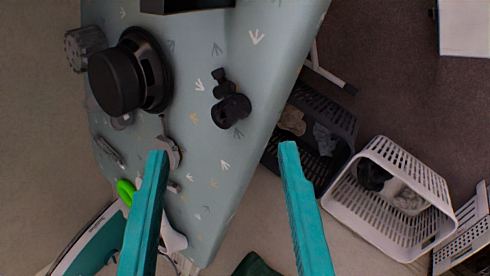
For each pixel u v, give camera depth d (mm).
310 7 179
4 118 352
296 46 200
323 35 1021
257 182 1132
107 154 506
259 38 211
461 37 223
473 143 860
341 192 1151
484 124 810
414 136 991
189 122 308
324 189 1052
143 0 151
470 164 896
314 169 1201
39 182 490
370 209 1176
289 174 160
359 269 963
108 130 452
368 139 1113
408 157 998
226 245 894
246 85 240
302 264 122
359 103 1067
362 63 987
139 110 360
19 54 323
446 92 851
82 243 507
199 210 388
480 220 752
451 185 976
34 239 550
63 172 542
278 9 191
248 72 232
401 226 1154
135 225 134
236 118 232
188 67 270
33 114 402
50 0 318
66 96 449
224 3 189
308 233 132
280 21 195
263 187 1122
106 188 720
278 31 200
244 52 225
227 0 190
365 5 880
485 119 801
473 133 847
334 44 1014
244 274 735
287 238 982
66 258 479
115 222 559
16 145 398
